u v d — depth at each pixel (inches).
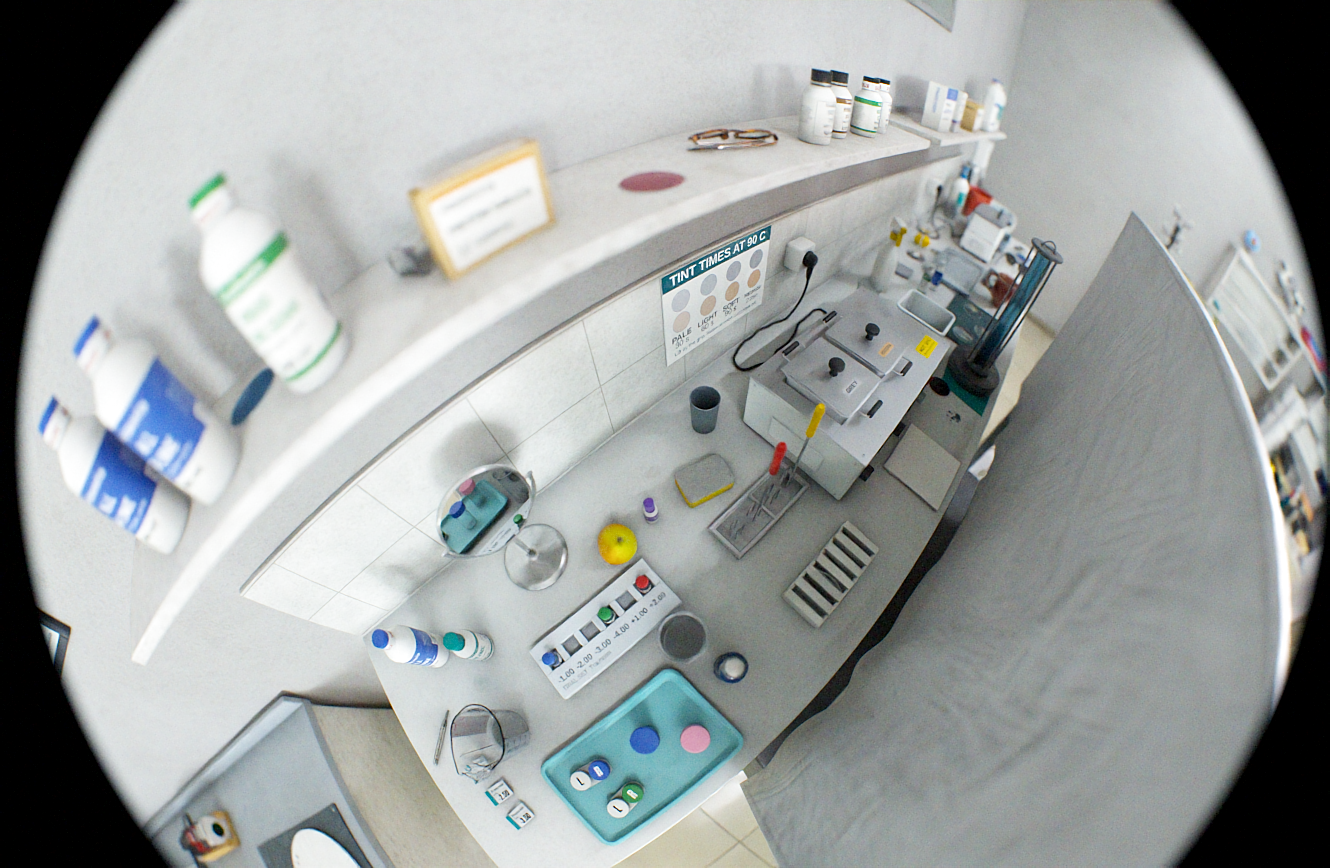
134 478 3.49
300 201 7.74
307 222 8.43
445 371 17.38
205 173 4.06
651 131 16.24
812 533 26.09
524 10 8.19
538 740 18.96
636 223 10.86
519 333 19.43
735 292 30.39
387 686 19.99
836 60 19.21
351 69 5.95
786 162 14.21
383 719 27.77
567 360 22.66
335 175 8.21
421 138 9.71
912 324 29.34
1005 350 35.96
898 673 18.24
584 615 22.95
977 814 4.95
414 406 17.08
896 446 29.22
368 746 22.52
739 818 37.26
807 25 15.52
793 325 37.81
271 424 7.31
